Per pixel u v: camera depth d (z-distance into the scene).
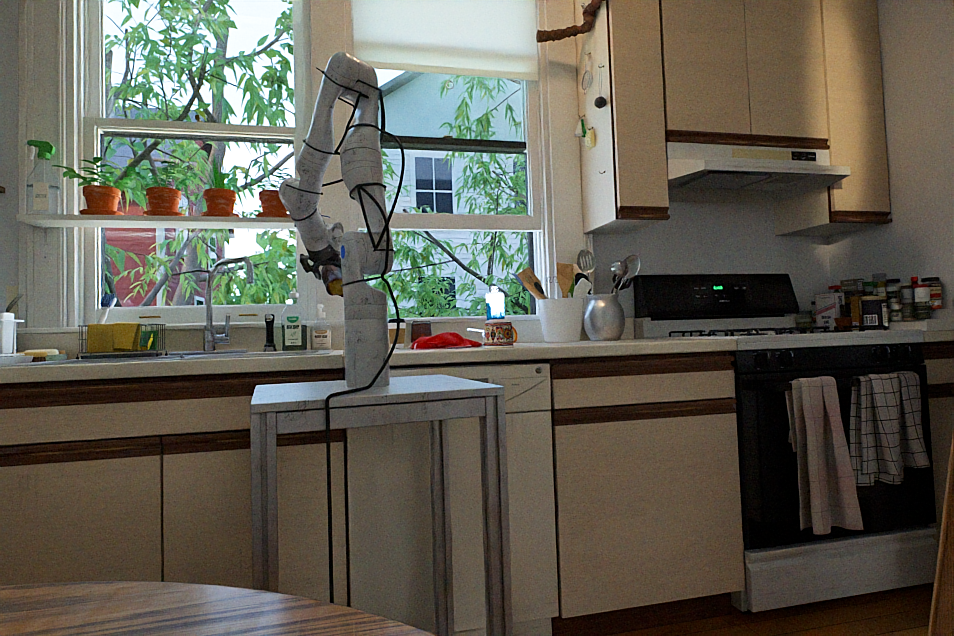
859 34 2.385
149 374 1.402
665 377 1.746
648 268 2.474
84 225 1.936
